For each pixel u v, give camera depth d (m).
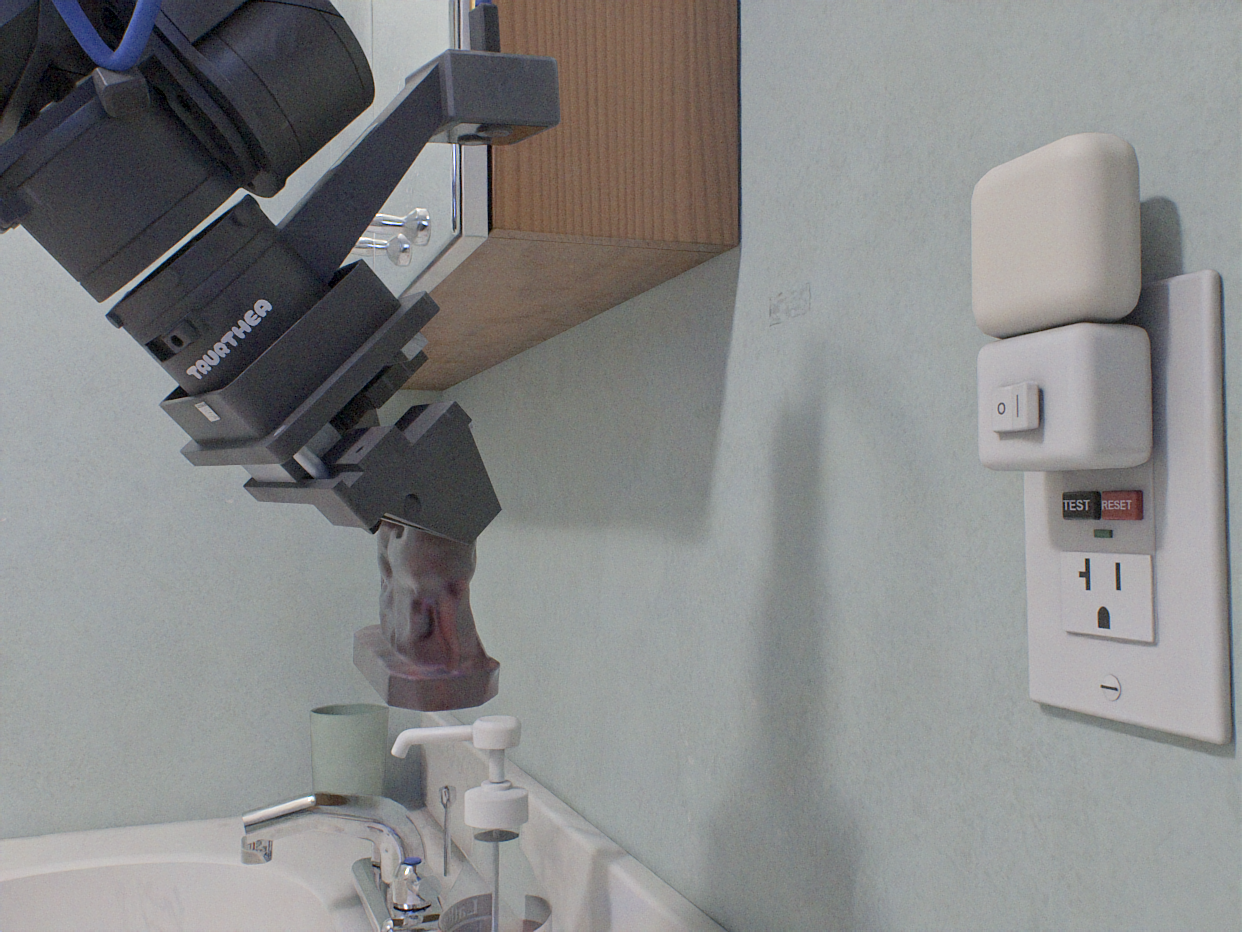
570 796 0.801
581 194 0.530
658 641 0.652
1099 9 0.340
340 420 0.406
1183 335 0.303
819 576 0.485
